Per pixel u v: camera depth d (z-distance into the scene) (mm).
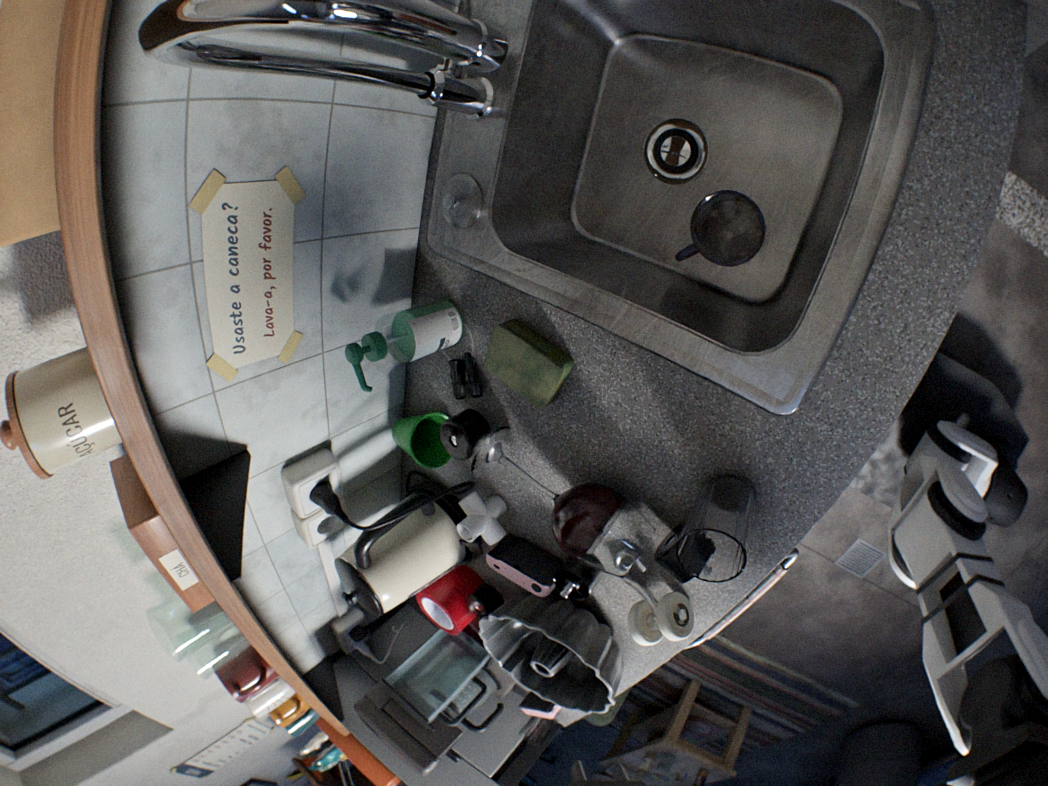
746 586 397
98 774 223
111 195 202
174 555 242
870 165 220
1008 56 100
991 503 498
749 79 368
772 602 1290
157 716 376
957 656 242
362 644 826
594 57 438
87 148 87
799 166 374
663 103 441
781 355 314
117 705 352
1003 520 477
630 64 443
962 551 331
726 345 346
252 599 526
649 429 418
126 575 316
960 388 638
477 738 742
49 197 94
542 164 476
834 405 296
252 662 419
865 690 1066
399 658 892
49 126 79
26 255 155
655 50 417
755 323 397
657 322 375
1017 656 161
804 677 1254
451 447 523
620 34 423
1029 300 533
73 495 243
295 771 993
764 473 353
